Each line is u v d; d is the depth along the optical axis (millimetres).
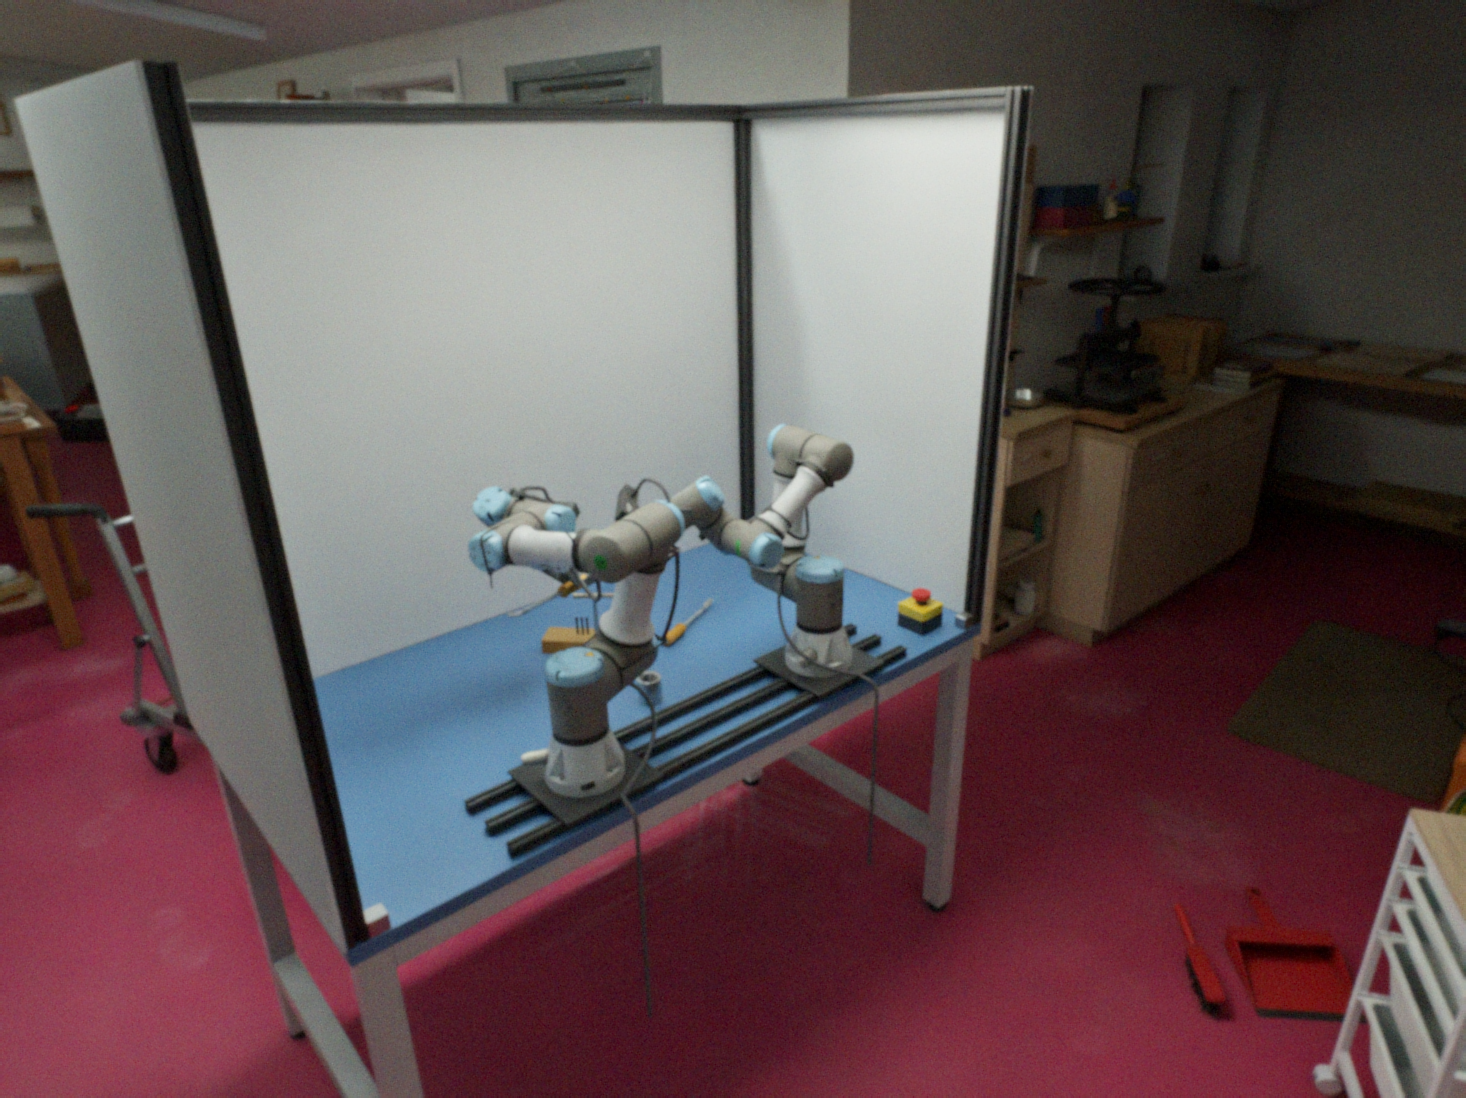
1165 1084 1915
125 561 2631
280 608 1073
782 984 2162
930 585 2150
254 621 1102
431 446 1927
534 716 1761
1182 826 2624
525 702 1806
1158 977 2158
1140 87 3583
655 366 2232
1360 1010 1803
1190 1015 2063
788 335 2273
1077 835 2601
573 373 2094
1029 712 3160
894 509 2170
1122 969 2181
